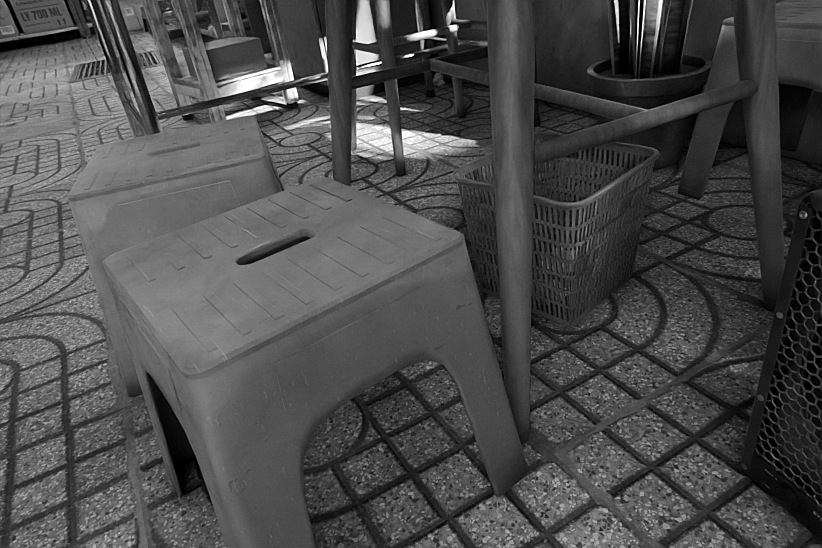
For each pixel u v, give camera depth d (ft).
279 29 6.615
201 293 1.461
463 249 1.564
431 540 1.818
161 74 10.627
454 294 1.579
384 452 2.154
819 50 2.575
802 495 1.659
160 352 1.359
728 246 3.094
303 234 1.725
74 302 3.466
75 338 3.114
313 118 6.516
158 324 1.358
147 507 2.070
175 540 1.935
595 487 1.910
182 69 10.833
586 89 5.380
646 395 2.237
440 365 2.544
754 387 2.202
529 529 1.808
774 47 2.072
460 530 1.835
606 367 2.401
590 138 1.867
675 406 2.170
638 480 1.912
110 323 2.477
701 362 2.356
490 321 2.779
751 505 1.784
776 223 2.372
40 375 2.857
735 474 1.886
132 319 1.537
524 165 1.754
